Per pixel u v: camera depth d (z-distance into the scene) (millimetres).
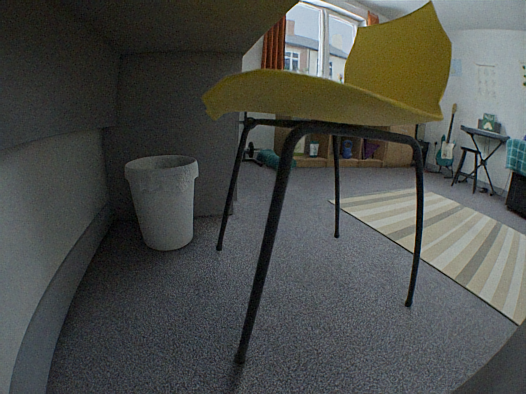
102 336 301
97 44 413
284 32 1970
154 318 402
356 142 2324
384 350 329
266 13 435
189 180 661
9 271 159
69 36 256
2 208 171
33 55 159
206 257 676
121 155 764
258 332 409
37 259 267
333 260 691
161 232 650
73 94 355
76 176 518
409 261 652
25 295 186
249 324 309
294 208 1124
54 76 252
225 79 189
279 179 281
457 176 1940
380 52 503
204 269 615
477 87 1739
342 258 701
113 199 798
